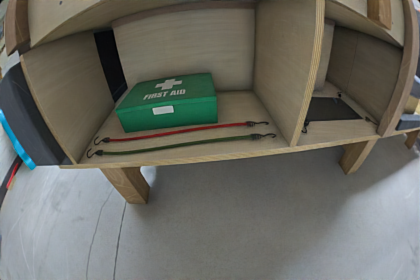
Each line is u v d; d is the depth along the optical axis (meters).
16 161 0.704
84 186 0.643
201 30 0.410
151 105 0.361
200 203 0.583
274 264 0.383
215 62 0.486
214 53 0.465
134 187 0.501
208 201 0.588
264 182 0.632
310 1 0.146
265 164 0.702
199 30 0.410
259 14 0.346
